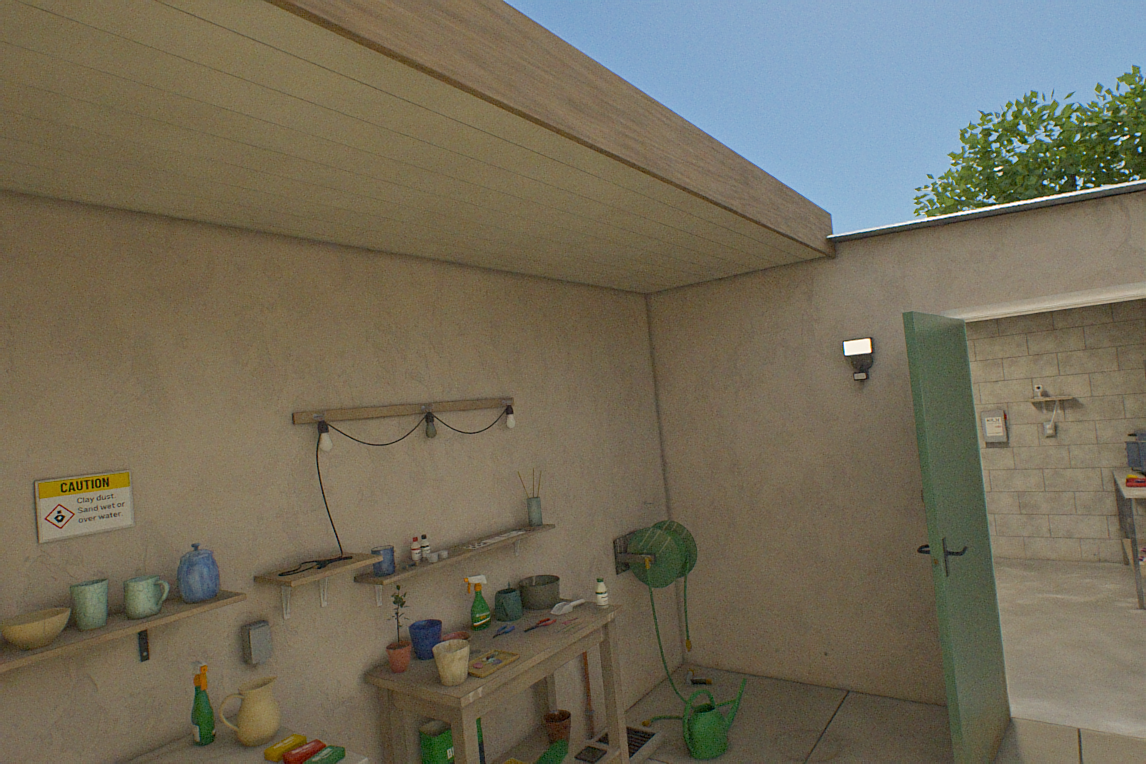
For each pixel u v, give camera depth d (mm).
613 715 2878
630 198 2321
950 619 2605
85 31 1112
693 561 3796
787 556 3929
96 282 1874
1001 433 5916
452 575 2827
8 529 1666
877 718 3405
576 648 2718
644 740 3325
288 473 2278
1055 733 3108
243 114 1451
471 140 1703
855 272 3655
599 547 3716
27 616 1626
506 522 3128
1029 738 3088
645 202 2386
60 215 1821
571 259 3186
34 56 1167
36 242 1771
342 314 2516
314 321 2417
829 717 3463
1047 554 5817
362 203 2098
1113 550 5550
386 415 2613
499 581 3051
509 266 3210
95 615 1688
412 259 2822
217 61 1237
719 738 3209
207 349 2101
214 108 1410
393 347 2695
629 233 2803
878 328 3595
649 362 4383
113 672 1815
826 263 3744
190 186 1822
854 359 3649
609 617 2841
